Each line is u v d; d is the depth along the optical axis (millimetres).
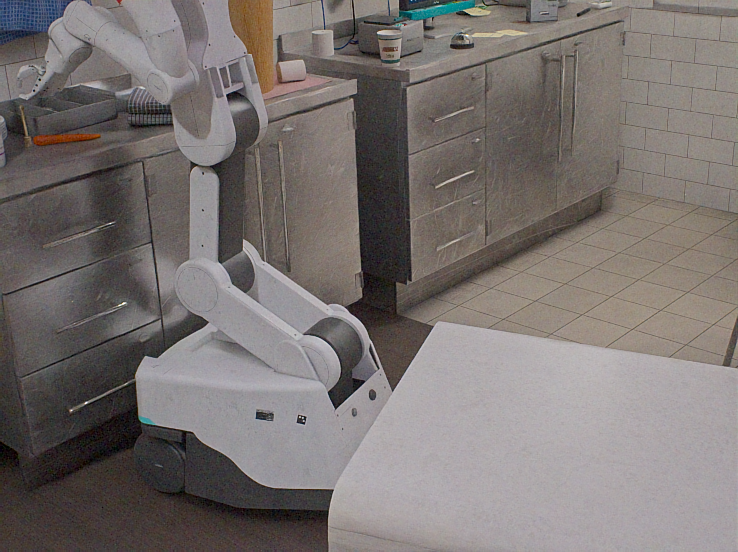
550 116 4388
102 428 3224
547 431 1530
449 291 4242
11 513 2993
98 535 2885
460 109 3942
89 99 3298
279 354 2835
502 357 1725
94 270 2985
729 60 4711
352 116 3602
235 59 2779
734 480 1431
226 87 2764
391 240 3964
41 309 2889
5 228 2757
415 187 3853
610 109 4722
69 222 2892
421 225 3928
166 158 3079
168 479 3006
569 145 4543
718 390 1644
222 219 2863
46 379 2951
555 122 4425
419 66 3696
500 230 4310
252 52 3354
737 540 1317
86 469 3179
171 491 3018
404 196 3855
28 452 2990
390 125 3795
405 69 3689
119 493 3060
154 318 3179
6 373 2931
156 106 3113
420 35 3912
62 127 3097
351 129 3613
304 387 2791
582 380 1663
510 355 1731
